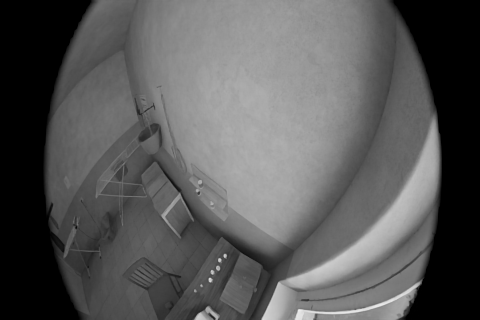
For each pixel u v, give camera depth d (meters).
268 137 0.336
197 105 0.448
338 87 0.160
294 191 0.372
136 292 0.871
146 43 0.422
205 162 0.643
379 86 0.086
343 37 0.098
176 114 0.593
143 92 0.841
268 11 0.153
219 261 0.847
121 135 1.492
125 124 1.519
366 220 0.122
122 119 1.416
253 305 0.661
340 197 0.266
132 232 1.496
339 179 0.249
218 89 0.349
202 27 0.245
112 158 1.382
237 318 0.593
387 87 0.069
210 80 0.346
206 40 0.268
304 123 0.252
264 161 0.390
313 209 0.354
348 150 0.202
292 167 0.334
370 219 0.110
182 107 0.521
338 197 0.271
